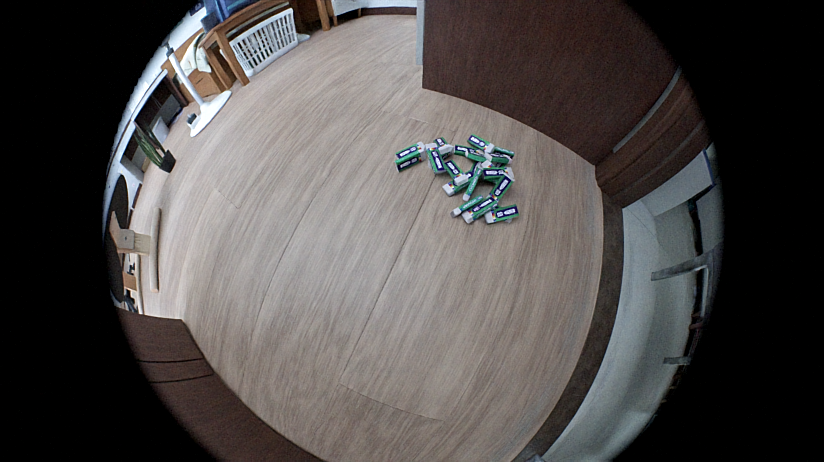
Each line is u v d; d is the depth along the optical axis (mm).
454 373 236
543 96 306
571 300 267
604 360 209
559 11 107
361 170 348
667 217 334
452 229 312
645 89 99
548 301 269
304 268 287
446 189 322
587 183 353
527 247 302
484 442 175
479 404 212
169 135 598
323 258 294
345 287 280
